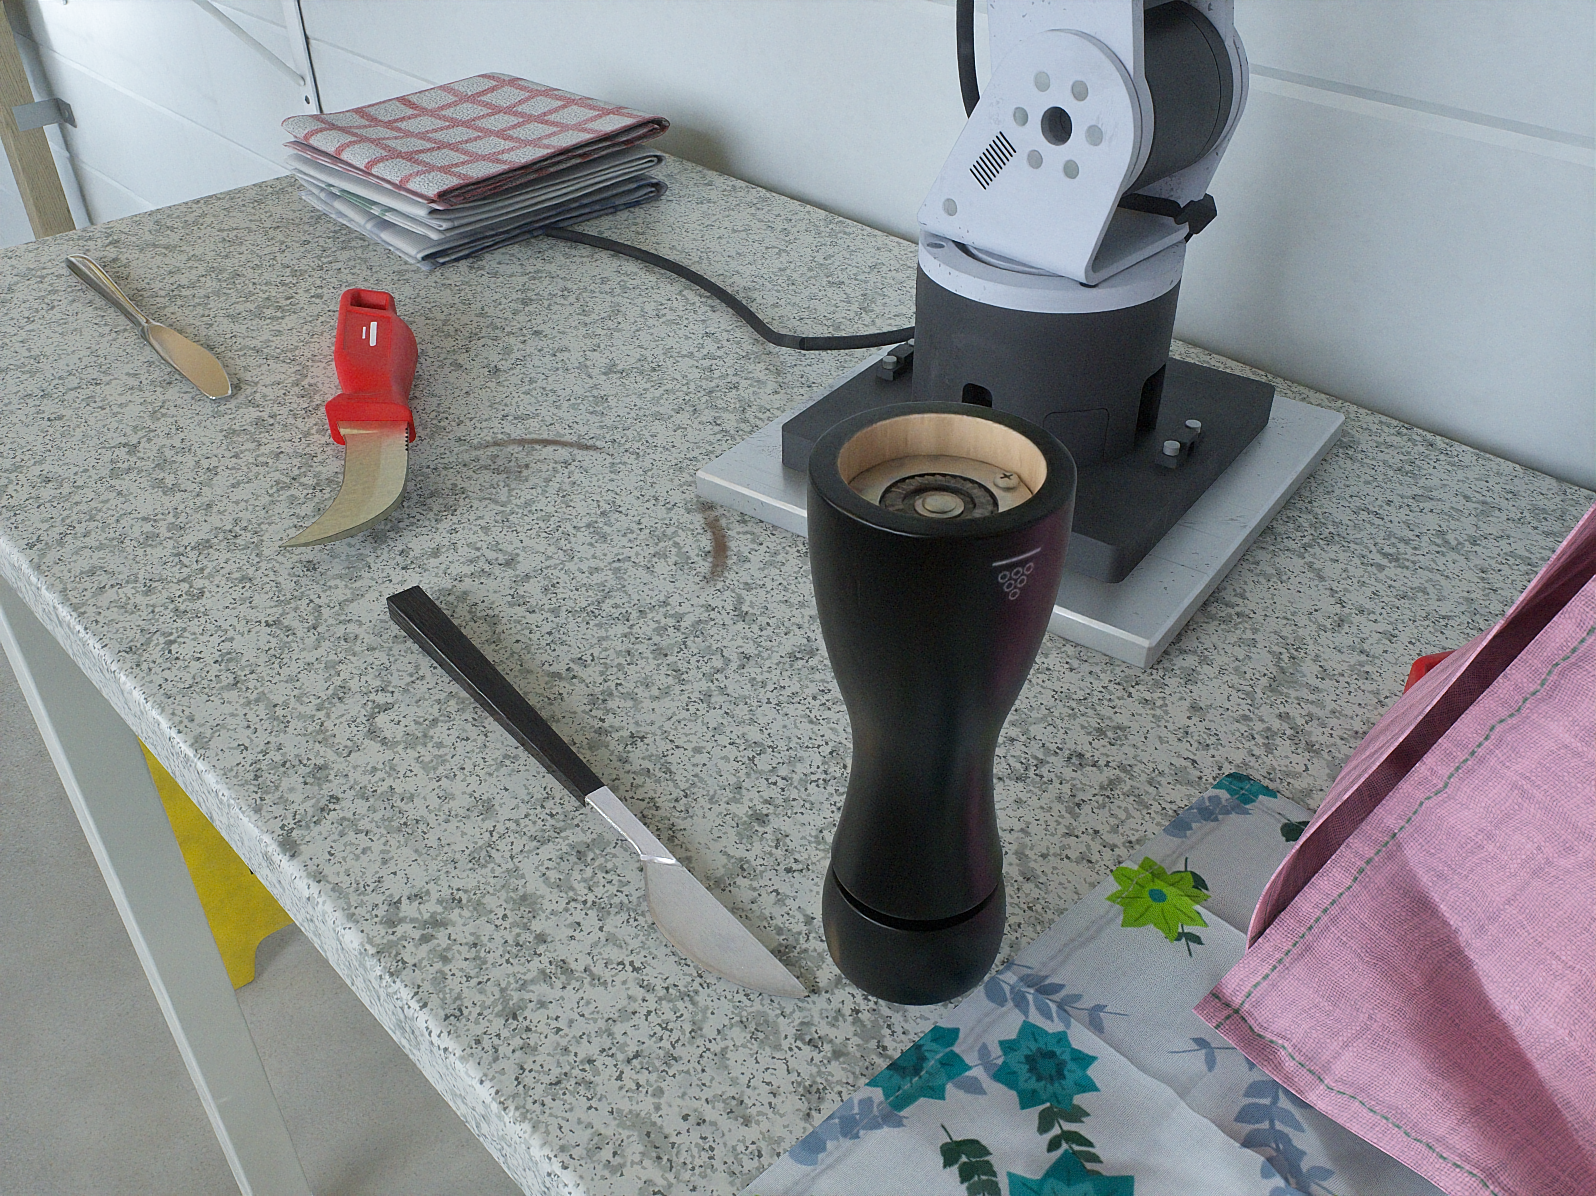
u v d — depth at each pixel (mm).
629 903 371
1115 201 434
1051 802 400
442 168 719
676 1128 316
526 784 408
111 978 1452
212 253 742
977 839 302
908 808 293
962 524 243
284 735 427
